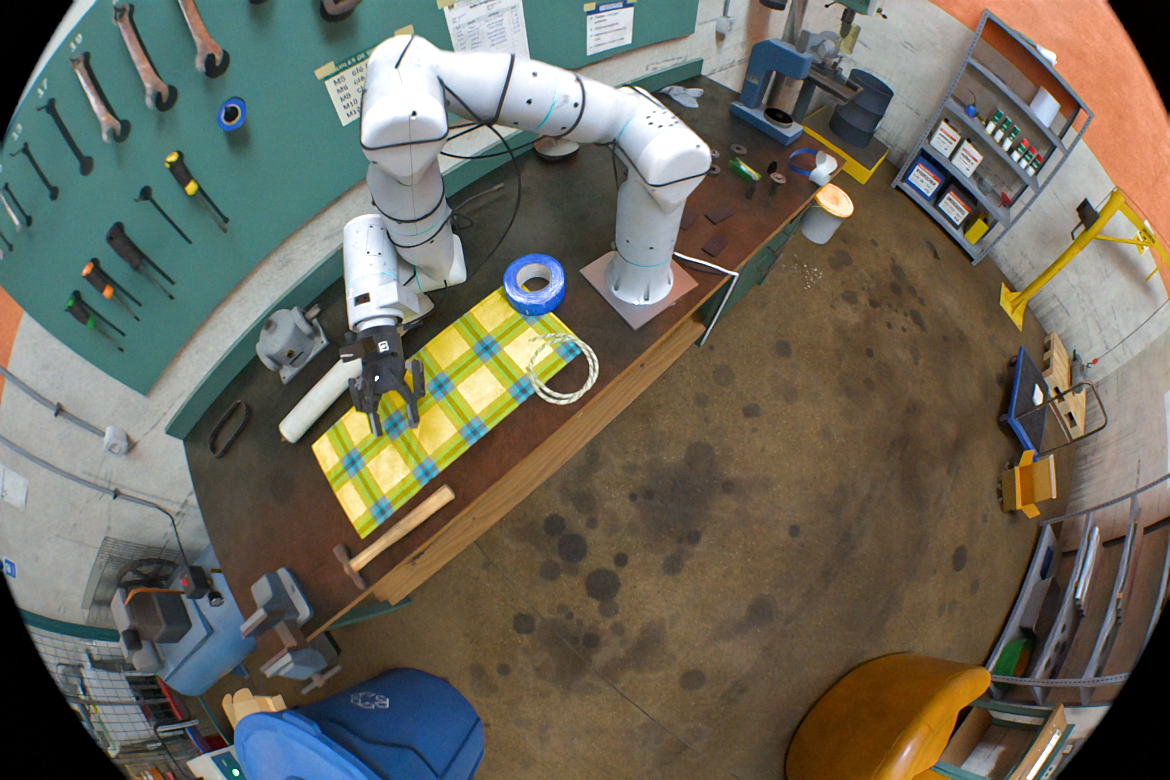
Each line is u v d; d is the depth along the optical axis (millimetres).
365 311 550
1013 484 1306
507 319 877
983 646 994
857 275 2009
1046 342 1780
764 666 1209
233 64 360
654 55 1172
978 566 1237
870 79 2038
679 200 607
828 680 1135
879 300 1938
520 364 832
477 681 1209
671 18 1034
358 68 582
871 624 1226
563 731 1115
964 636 1069
